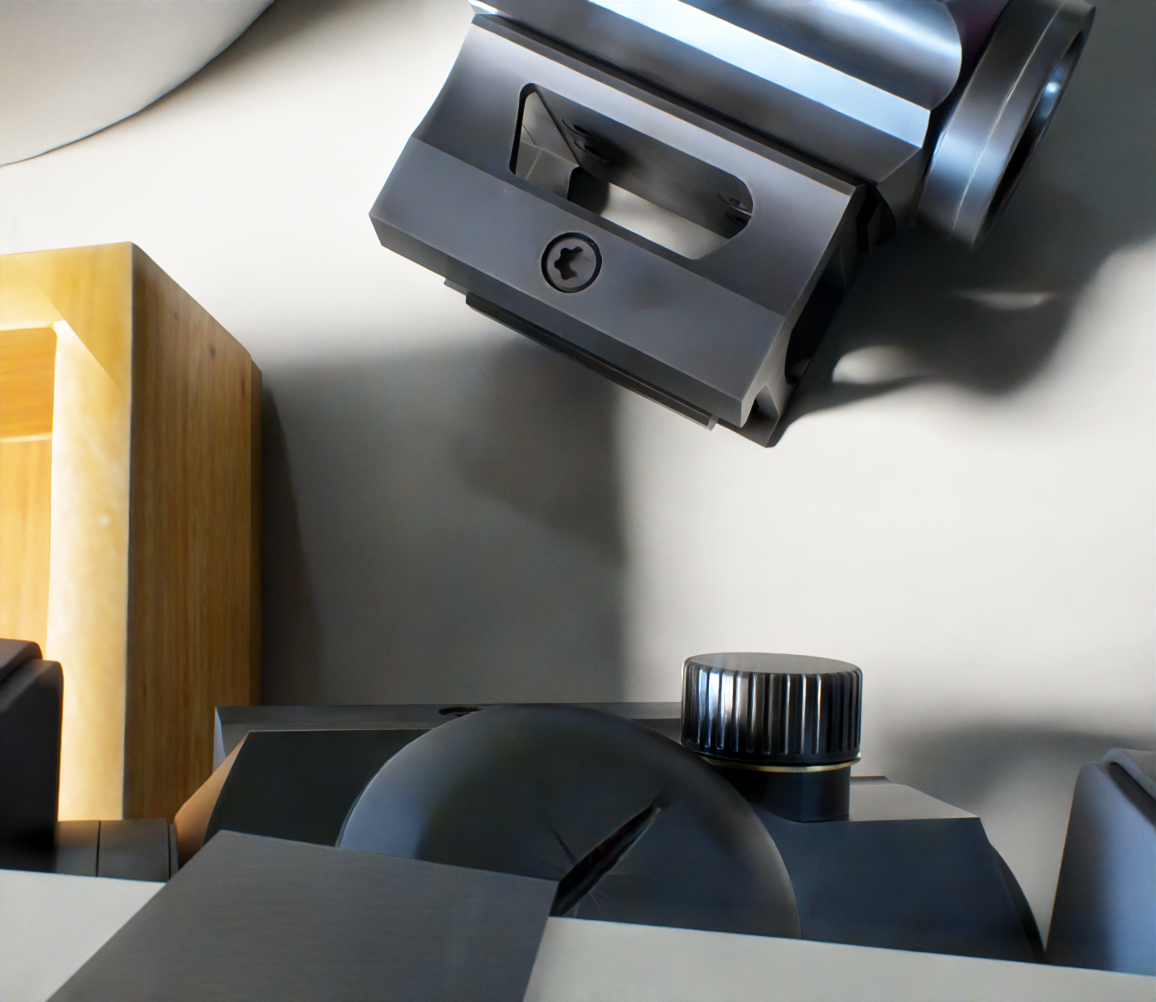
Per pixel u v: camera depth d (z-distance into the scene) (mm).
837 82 191
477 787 110
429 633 223
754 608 217
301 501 230
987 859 125
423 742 113
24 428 224
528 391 229
